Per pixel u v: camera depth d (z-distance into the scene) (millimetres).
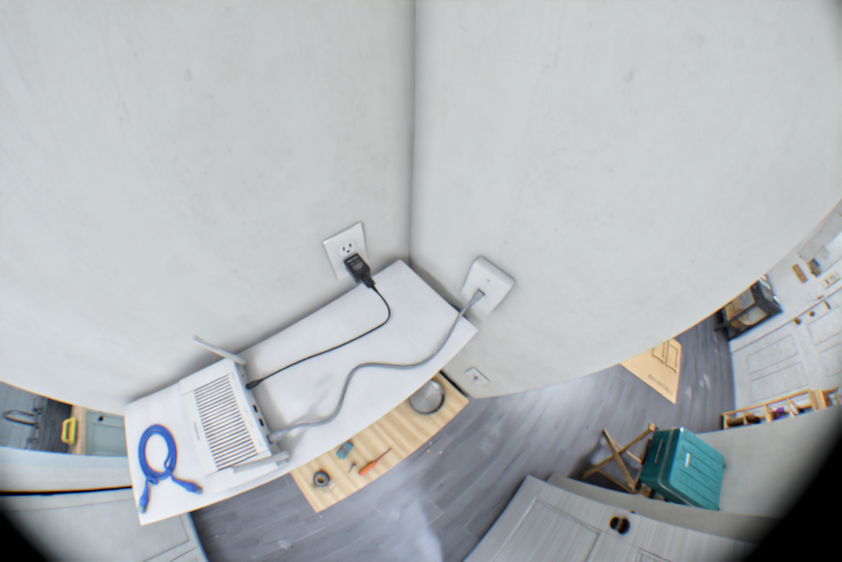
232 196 198
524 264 259
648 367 904
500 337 360
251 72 156
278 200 239
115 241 113
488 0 154
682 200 88
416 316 369
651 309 121
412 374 284
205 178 169
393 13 208
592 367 194
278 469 140
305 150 234
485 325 386
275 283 292
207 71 129
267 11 134
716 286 61
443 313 371
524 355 317
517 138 206
